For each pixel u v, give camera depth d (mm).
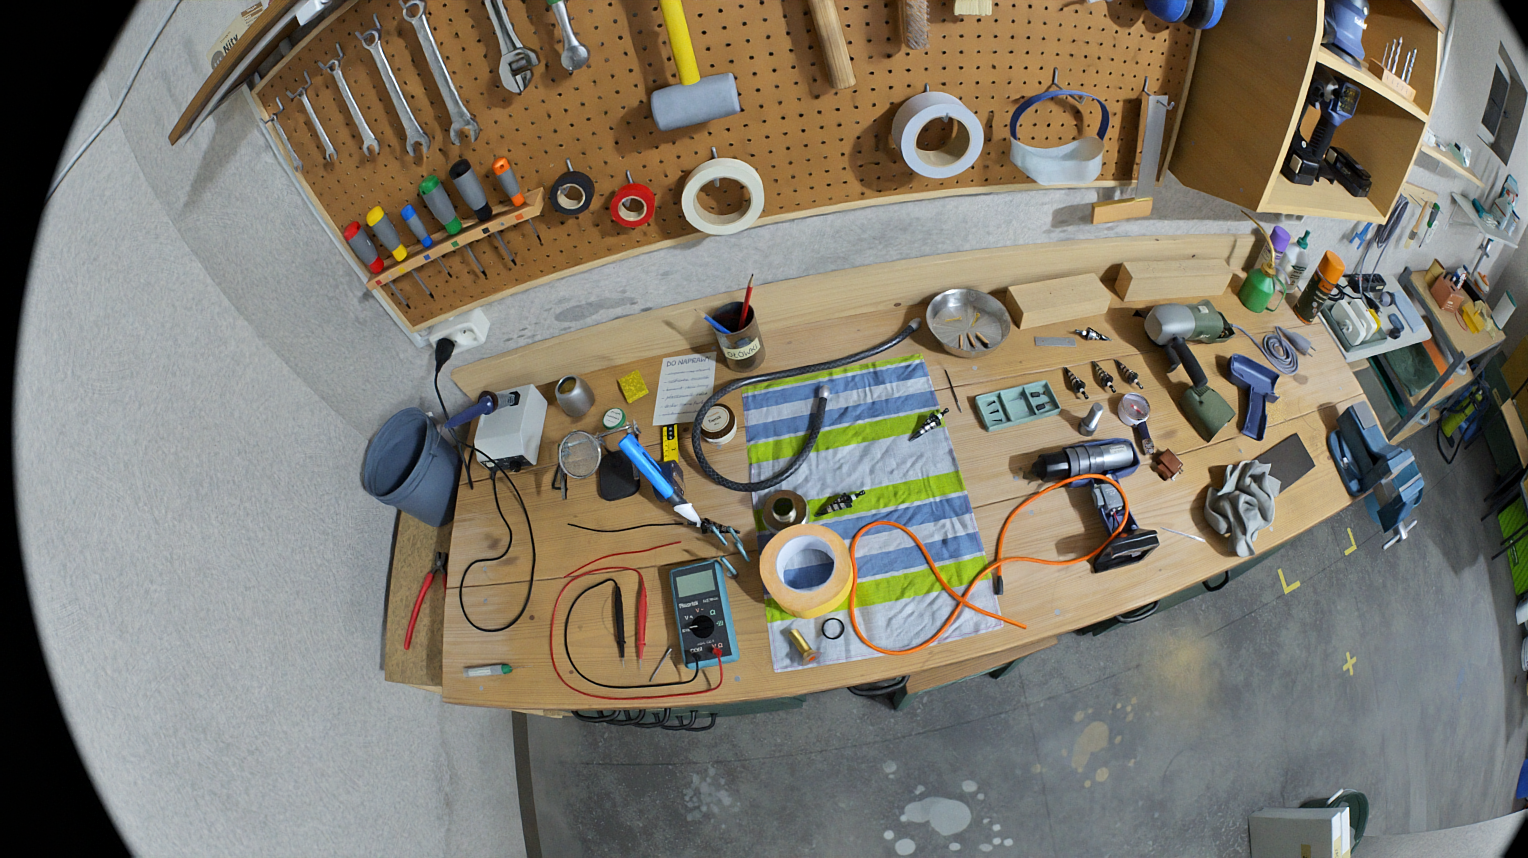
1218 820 1007
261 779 394
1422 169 618
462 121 488
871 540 766
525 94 521
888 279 929
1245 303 911
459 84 472
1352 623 1197
